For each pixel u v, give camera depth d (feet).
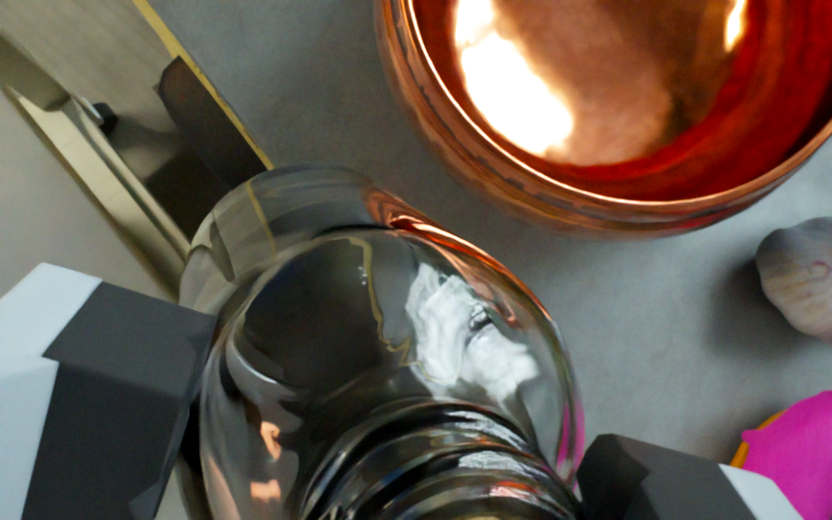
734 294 1.263
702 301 1.260
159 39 4.034
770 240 1.191
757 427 1.242
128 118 3.987
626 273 1.261
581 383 1.241
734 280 1.265
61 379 0.188
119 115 3.987
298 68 1.281
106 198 3.222
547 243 1.263
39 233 1.763
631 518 0.218
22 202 1.769
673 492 0.220
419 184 1.267
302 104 1.275
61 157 1.892
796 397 1.249
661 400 1.242
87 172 3.230
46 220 1.767
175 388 0.192
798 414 1.155
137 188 3.272
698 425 1.240
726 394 1.246
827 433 1.126
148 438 0.192
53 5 4.036
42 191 1.773
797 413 1.157
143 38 4.032
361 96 1.279
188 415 0.251
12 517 0.193
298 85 1.278
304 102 1.275
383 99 1.279
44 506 0.196
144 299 0.227
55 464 0.193
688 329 1.255
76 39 4.021
